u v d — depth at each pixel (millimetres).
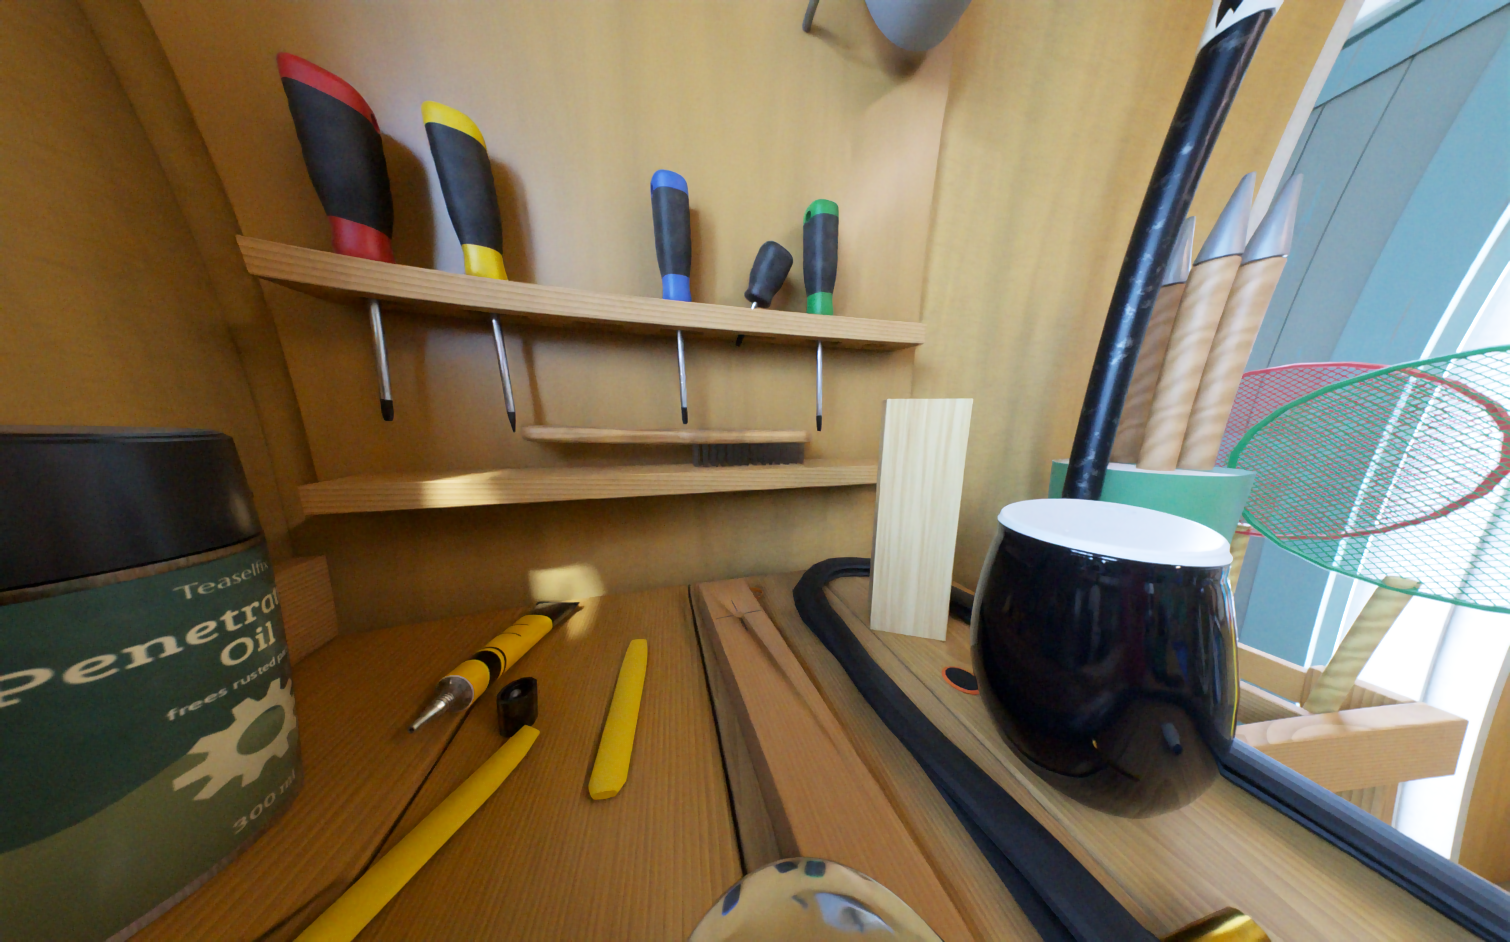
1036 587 174
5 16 230
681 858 158
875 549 300
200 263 271
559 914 145
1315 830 188
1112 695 158
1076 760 171
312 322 276
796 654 278
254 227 263
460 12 273
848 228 375
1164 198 354
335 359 281
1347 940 160
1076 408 534
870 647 289
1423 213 968
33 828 141
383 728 222
